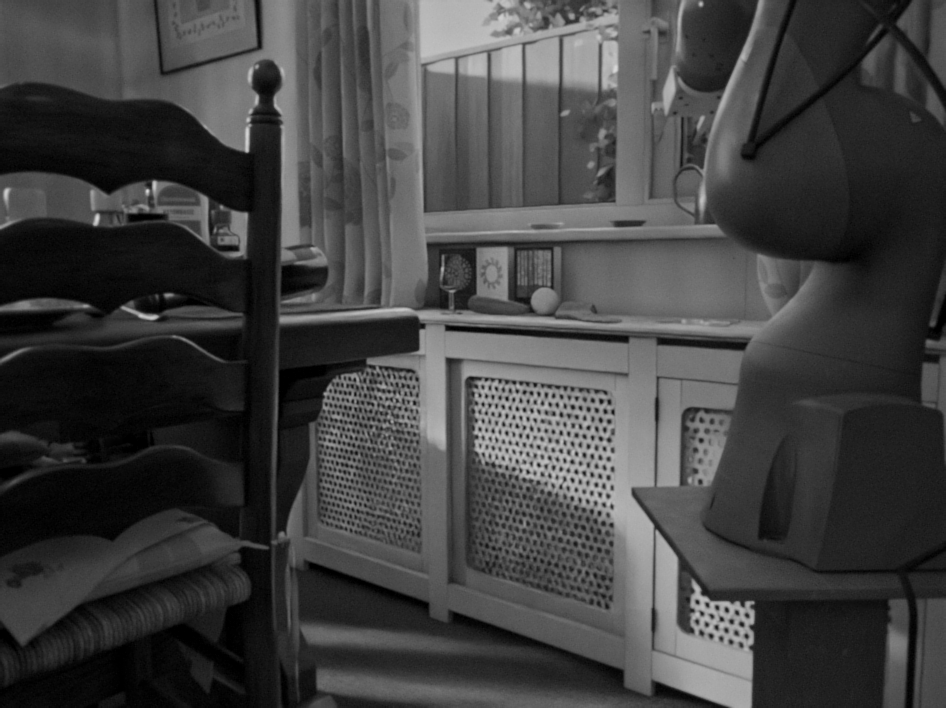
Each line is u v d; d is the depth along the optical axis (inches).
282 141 37.10
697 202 69.38
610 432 65.49
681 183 75.62
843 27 30.59
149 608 36.00
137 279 32.58
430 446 76.37
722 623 60.30
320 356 43.41
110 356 32.23
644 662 64.02
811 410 31.45
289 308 46.63
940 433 29.45
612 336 74.52
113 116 30.85
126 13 120.86
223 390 36.93
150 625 35.92
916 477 29.61
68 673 49.39
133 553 35.92
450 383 75.08
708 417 59.55
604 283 74.55
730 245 66.89
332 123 85.61
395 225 80.16
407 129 79.70
